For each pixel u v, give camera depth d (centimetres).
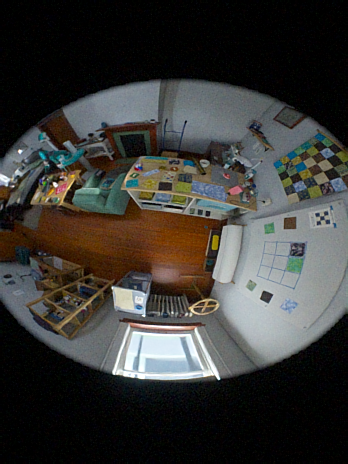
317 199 33.6
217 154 121.0
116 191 114.8
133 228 170.3
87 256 154.3
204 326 81.9
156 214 176.9
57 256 142.7
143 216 174.2
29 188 100.5
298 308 23.2
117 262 160.7
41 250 127.7
